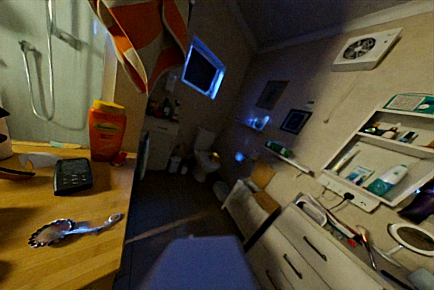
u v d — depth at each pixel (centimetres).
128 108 39.0
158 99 121.0
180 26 32.6
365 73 79.0
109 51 33.1
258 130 135.3
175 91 126.7
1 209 17.8
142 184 114.4
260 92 148.6
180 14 31.3
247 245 104.5
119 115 31.1
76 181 24.6
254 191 127.7
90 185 25.7
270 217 114.4
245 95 169.9
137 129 43.9
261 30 129.5
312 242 59.4
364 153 73.5
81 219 20.8
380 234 65.0
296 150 105.3
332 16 88.8
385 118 65.0
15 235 16.2
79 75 82.8
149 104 108.3
